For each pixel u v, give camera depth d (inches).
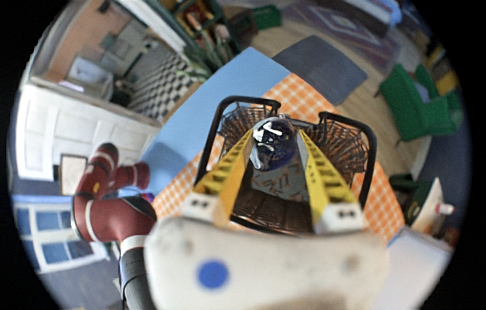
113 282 25.11
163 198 27.07
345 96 42.02
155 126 66.53
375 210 14.08
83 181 7.92
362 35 37.67
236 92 23.67
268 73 22.04
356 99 41.81
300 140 5.04
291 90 20.44
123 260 4.61
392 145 34.65
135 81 98.60
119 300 19.97
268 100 11.47
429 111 10.62
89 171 9.43
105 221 6.67
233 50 57.21
